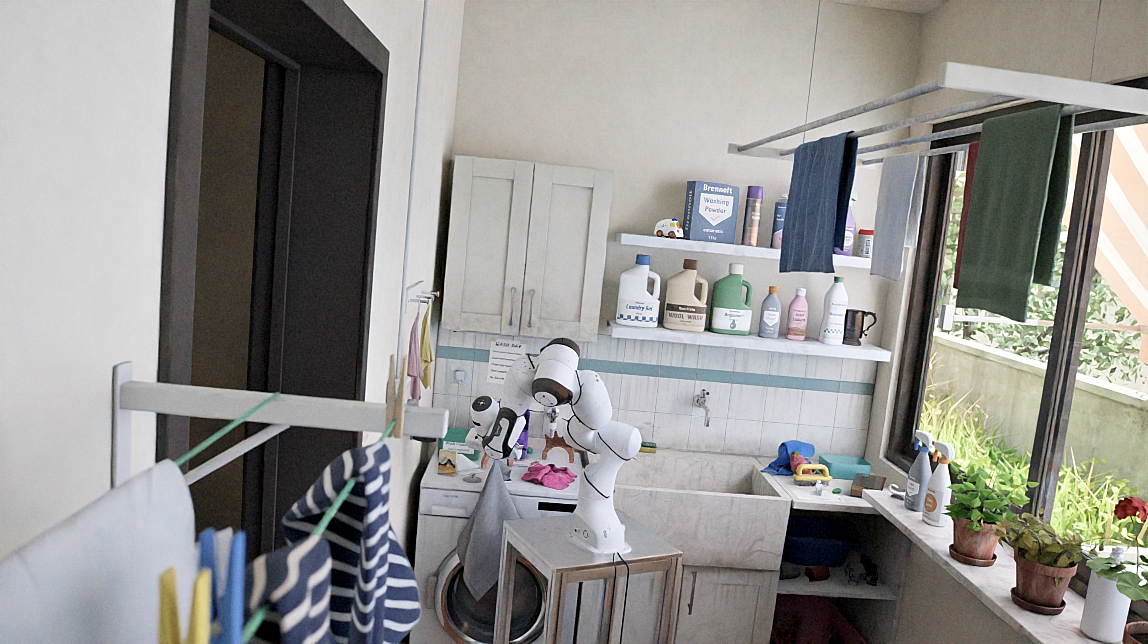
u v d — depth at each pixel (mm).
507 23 3363
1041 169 1402
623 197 3469
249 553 1930
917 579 3057
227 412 766
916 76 3452
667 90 3422
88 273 697
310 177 1830
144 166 780
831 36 3422
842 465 3374
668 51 3403
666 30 3392
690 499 3036
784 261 2416
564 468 3173
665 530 3050
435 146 2893
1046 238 1438
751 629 3158
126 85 729
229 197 2526
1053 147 1378
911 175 2230
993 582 2236
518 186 3142
